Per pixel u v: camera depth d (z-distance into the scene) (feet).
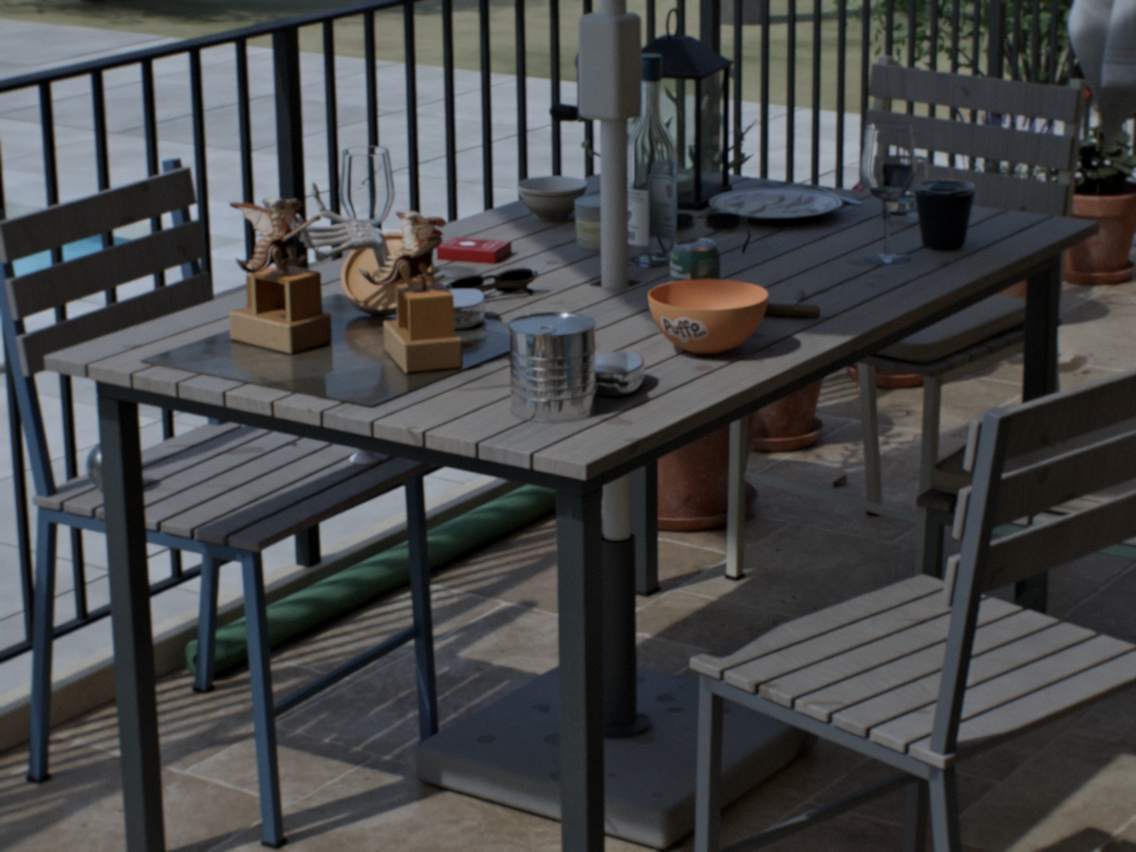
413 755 13.752
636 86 12.579
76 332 13.046
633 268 13.133
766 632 11.221
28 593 13.923
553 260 13.301
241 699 14.450
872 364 15.019
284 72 14.908
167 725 14.141
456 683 14.621
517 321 10.926
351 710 14.297
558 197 13.929
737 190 14.400
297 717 14.220
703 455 16.665
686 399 11.096
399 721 14.154
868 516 17.058
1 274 12.716
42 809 13.213
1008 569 10.029
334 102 15.305
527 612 15.589
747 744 13.325
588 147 17.488
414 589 13.601
